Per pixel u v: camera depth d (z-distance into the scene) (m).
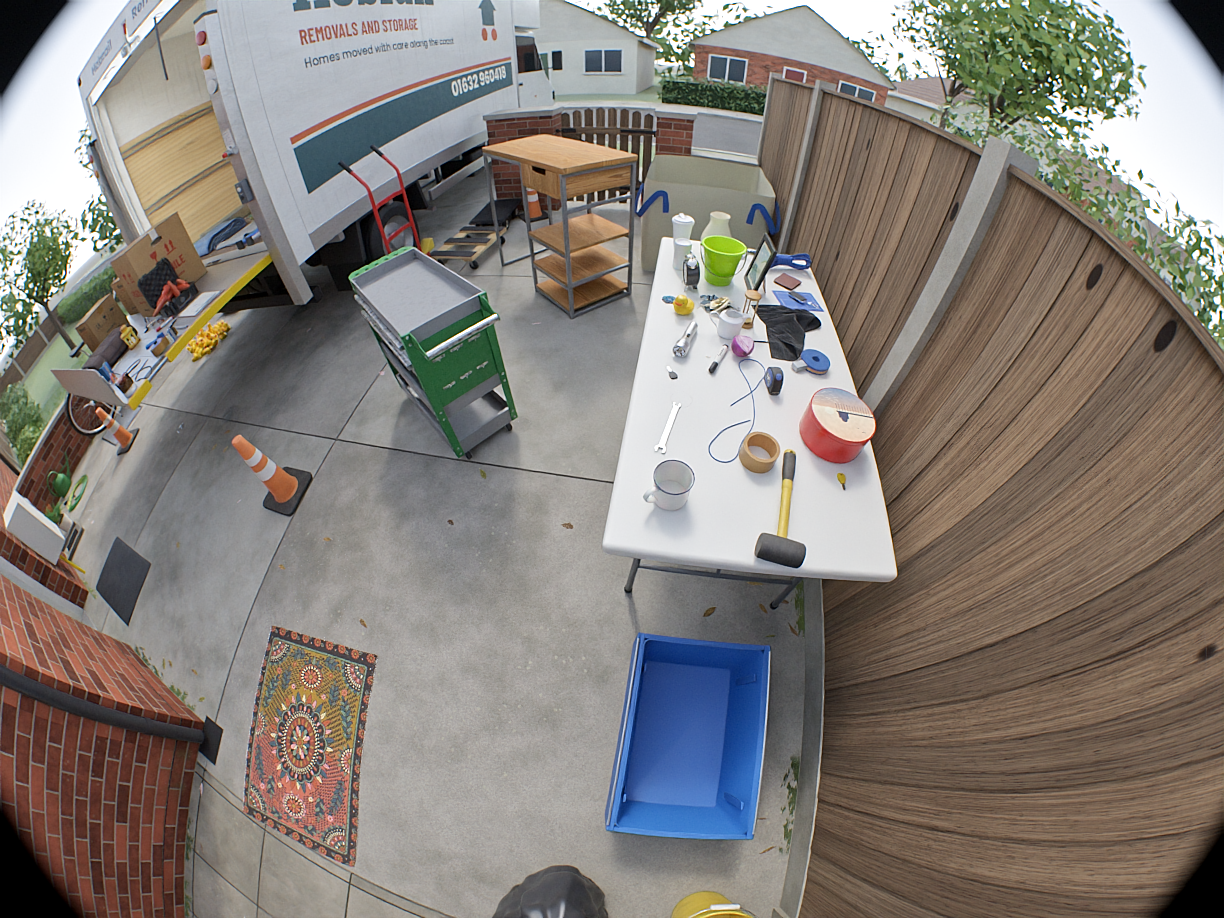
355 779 0.999
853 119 1.188
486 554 1.588
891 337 1.068
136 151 1.058
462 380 1.536
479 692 1.262
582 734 1.192
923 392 0.891
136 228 1.391
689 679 1.305
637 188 3.510
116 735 0.479
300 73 1.165
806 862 0.778
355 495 1.731
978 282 0.649
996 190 0.510
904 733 0.673
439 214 3.840
